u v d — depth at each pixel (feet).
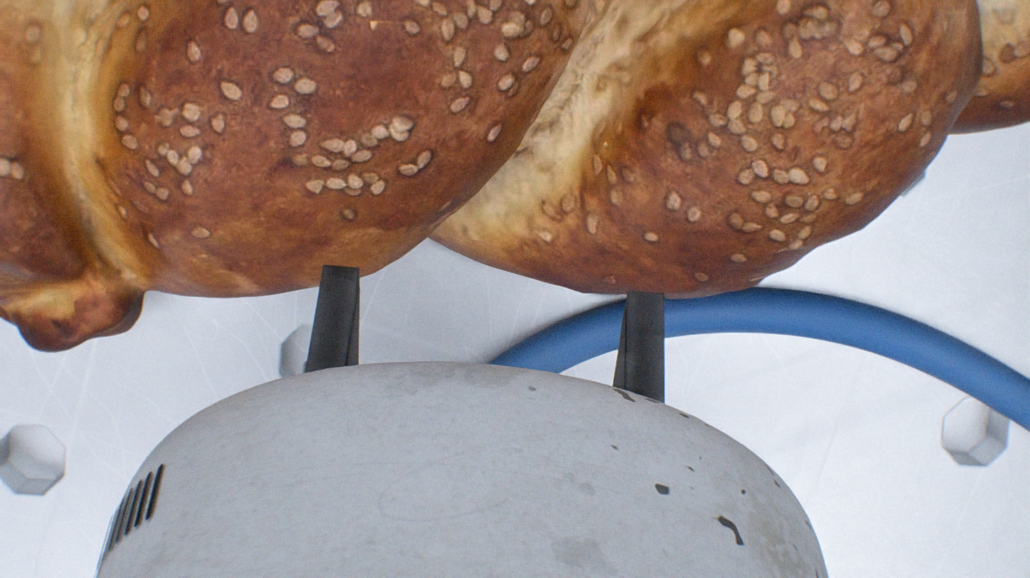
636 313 0.716
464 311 1.114
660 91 0.921
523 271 1.026
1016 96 1.006
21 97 0.913
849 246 1.122
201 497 0.605
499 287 1.113
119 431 1.110
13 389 1.104
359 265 0.942
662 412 0.633
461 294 1.112
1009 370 1.116
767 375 1.128
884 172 0.921
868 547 1.143
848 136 0.901
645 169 0.934
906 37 0.891
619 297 1.118
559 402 0.618
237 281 0.951
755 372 1.127
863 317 1.102
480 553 0.568
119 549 0.619
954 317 1.131
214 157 0.888
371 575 0.562
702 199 0.926
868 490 1.139
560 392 0.623
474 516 0.577
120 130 0.906
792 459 1.135
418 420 0.605
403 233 0.933
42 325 0.986
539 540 0.574
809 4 0.886
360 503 0.582
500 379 0.624
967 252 1.127
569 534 0.578
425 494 0.583
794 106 0.891
